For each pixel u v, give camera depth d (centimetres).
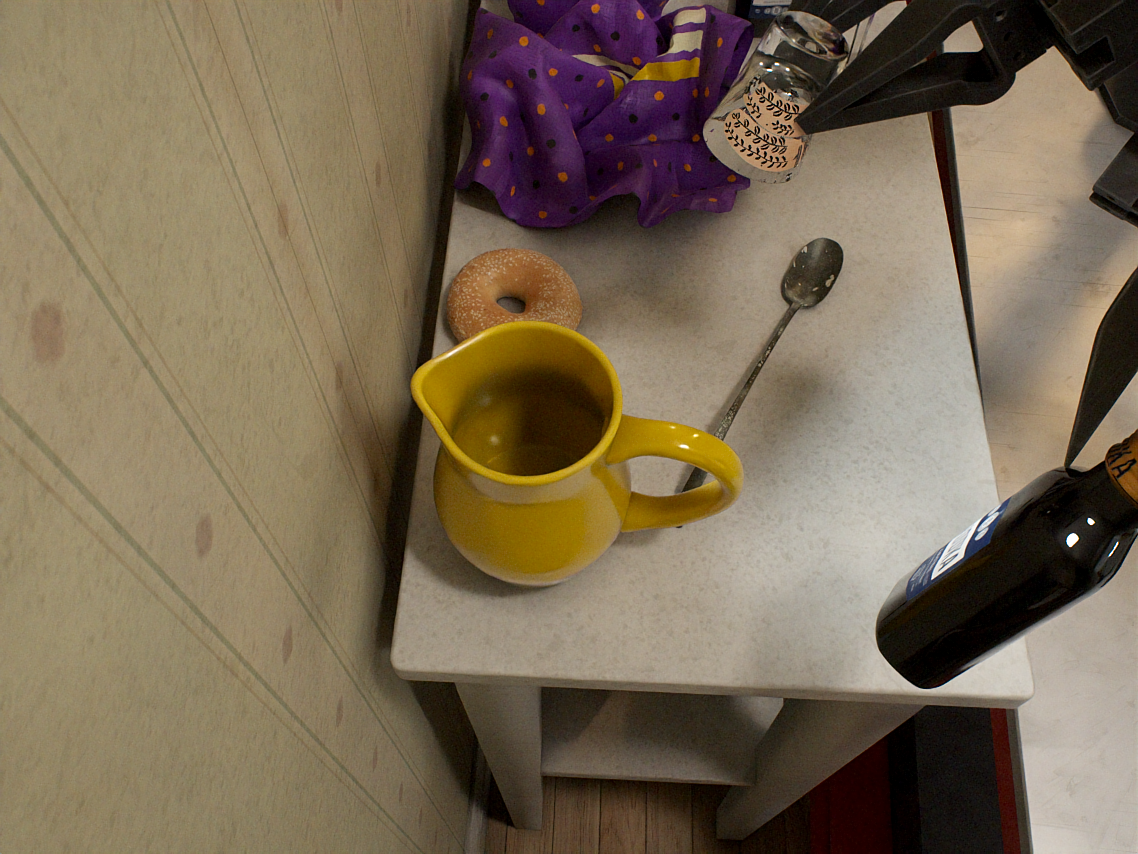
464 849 112.5
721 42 68.7
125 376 25.6
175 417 28.8
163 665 28.7
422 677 55.1
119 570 25.8
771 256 68.5
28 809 21.9
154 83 26.6
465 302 63.3
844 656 54.5
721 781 96.3
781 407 62.5
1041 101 89.0
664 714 99.4
